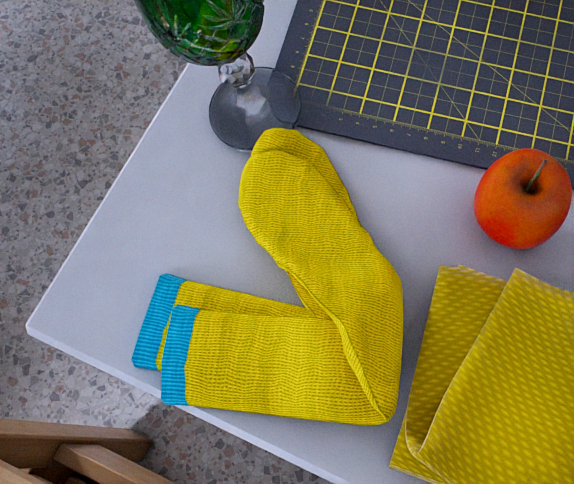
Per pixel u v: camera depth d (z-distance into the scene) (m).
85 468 0.787
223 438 1.119
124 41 1.344
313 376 0.319
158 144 0.386
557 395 0.305
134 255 0.367
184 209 0.375
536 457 0.300
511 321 0.331
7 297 1.189
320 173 0.370
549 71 0.398
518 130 0.386
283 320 0.336
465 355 0.331
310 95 0.392
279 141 0.371
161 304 0.350
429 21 0.408
